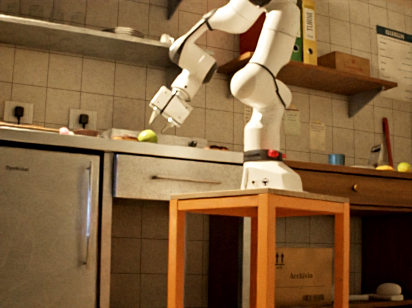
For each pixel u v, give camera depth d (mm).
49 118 2680
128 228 2779
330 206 1985
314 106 3345
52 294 1979
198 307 2881
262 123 2037
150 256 2808
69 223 2039
